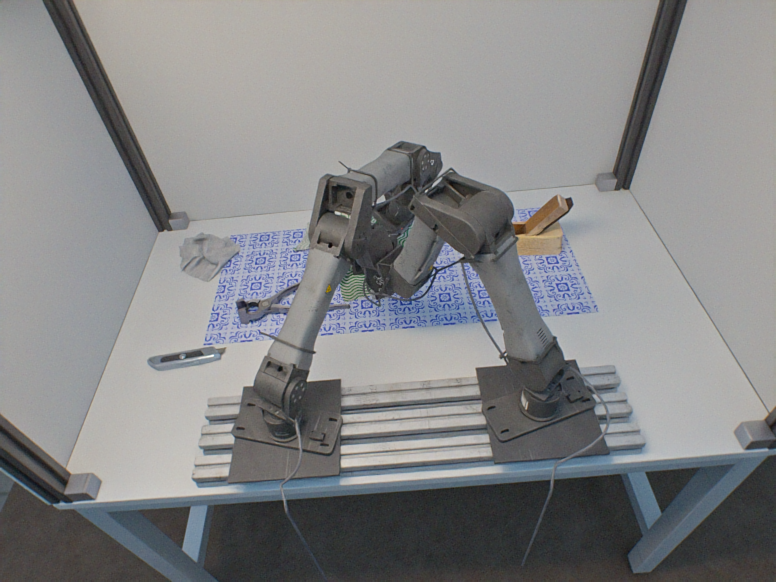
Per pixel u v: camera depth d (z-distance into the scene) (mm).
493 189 722
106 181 1164
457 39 1109
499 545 1504
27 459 793
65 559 1572
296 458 868
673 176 1148
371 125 1246
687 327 1044
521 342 775
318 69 1143
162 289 1247
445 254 1249
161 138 1246
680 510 1126
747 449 856
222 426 929
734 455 866
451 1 1054
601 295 1122
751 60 870
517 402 896
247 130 1241
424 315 1121
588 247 1228
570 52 1138
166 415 1001
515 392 910
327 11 1058
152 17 1050
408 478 876
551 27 1098
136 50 1096
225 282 1243
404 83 1174
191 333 1142
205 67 1129
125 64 1116
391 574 1474
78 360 1007
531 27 1097
